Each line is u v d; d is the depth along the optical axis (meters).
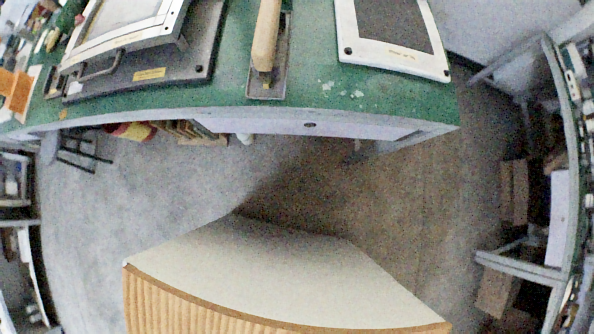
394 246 1.015
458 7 0.682
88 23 0.247
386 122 0.334
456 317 0.957
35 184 0.959
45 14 0.330
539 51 0.542
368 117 0.315
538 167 0.833
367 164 1.060
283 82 0.296
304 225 1.019
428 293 0.983
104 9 0.257
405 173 1.061
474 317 0.951
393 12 0.305
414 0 0.313
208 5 0.297
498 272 0.837
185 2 0.243
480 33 0.782
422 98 0.304
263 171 1.043
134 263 0.267
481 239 1.026
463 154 1.087
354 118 0.328
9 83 0.178
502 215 1.020
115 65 0.227
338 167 1.055
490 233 1.031
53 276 0.870
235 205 1.020
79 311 0.857
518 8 0.447
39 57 0.305
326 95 0.299
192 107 0.293
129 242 0.972
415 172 1.063
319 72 0.303
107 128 0.785
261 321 0.245
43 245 0.897
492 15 0.608
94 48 0.225
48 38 0.299
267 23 0.217
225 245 0.530
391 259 1.007
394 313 0.306
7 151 0.689
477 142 1.101
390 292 0.406
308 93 0.298
